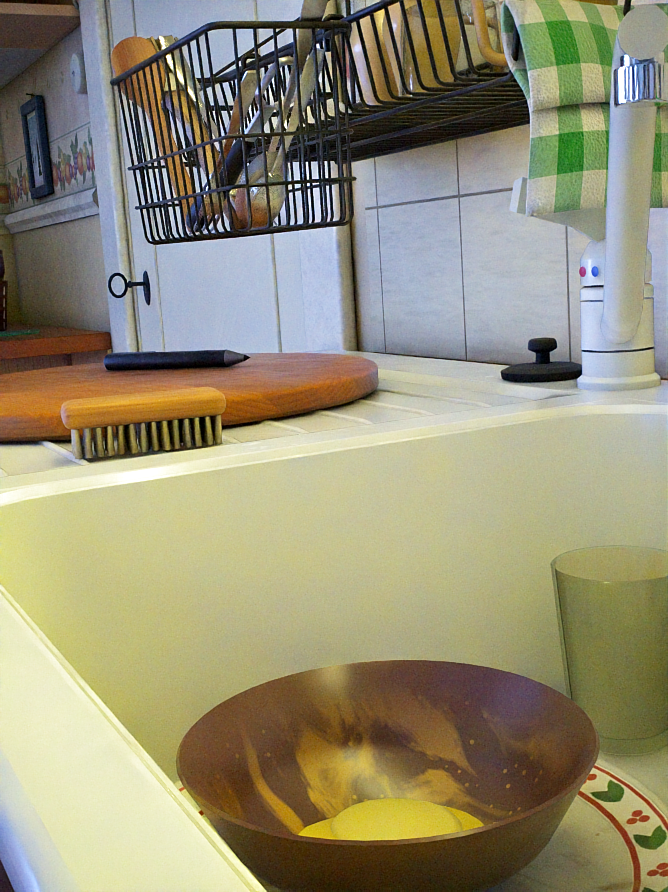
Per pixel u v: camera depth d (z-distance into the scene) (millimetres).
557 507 659
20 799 212
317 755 517
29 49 2214
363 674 535
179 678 558
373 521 604
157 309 1854
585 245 882
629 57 484
